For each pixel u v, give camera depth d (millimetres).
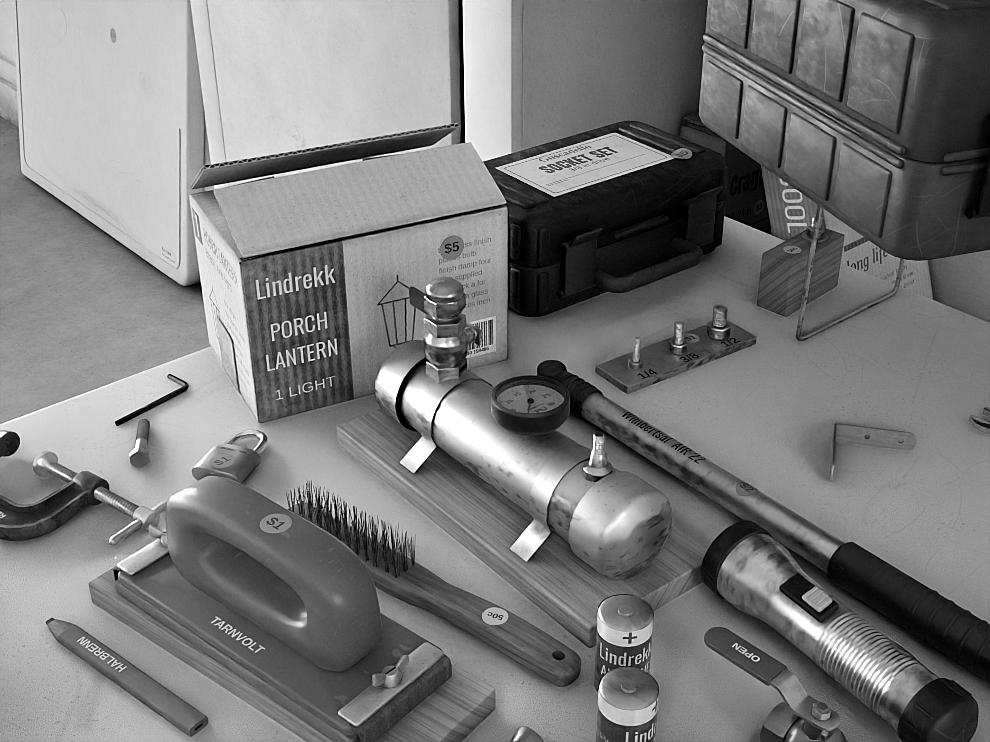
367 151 1118
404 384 976
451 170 1068
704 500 959
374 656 768
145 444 1012
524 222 1152
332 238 1002
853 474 985
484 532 899
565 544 887
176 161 2758
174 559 827
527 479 876
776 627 811
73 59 3047
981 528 927
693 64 1901
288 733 765
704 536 922
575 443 890
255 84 2205
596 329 1185
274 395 1046
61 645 831
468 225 1053
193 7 2285
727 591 834
